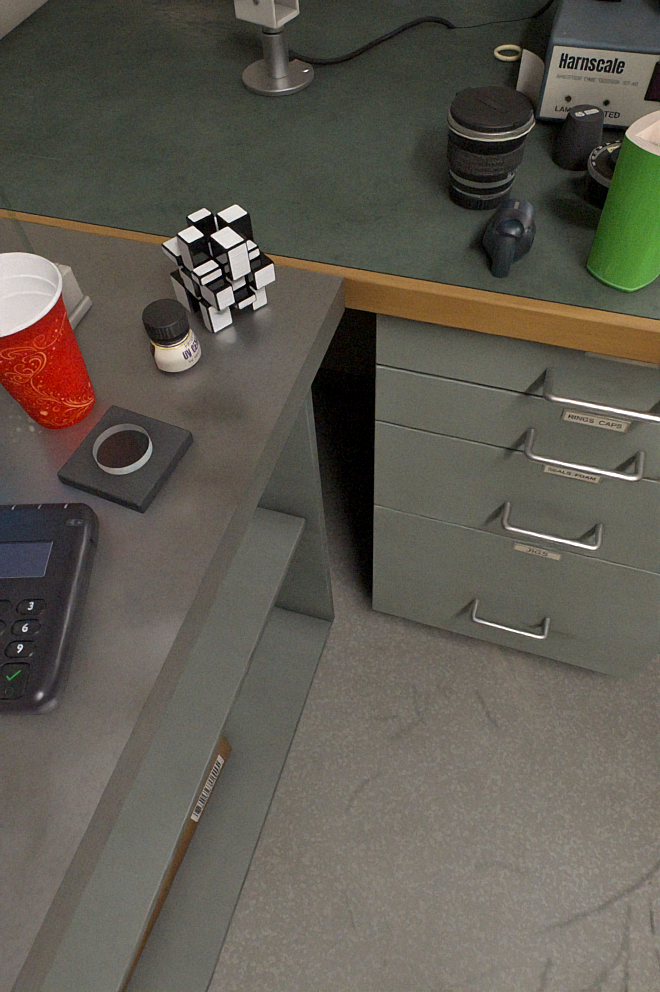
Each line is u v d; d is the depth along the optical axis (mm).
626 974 999
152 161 699
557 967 1008
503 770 1163
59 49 850
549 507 802
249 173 678
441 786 1153
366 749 1192
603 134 688
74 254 619
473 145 572
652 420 589
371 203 641
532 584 964
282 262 598
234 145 708
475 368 655
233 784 1068
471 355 643
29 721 384
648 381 603
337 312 592
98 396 520
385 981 1008
